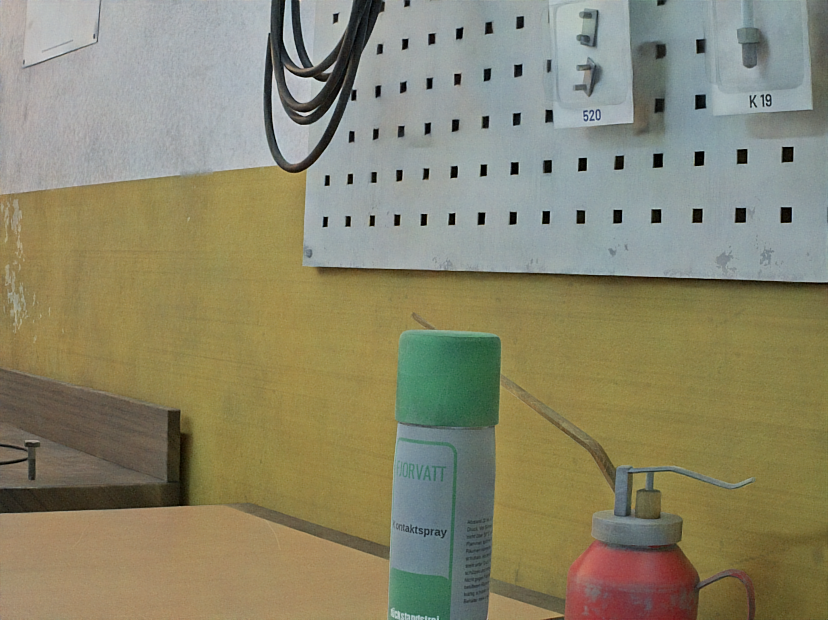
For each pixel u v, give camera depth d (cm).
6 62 206.7
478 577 66.8
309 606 94.0
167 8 158.9
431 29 114.1
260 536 119.3
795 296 84.7
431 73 113.9
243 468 140.7
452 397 65.8
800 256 82.8
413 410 66.4
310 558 110.9
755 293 87.4
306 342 131.2
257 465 138.4
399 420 67.3
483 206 108.0
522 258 104.1
